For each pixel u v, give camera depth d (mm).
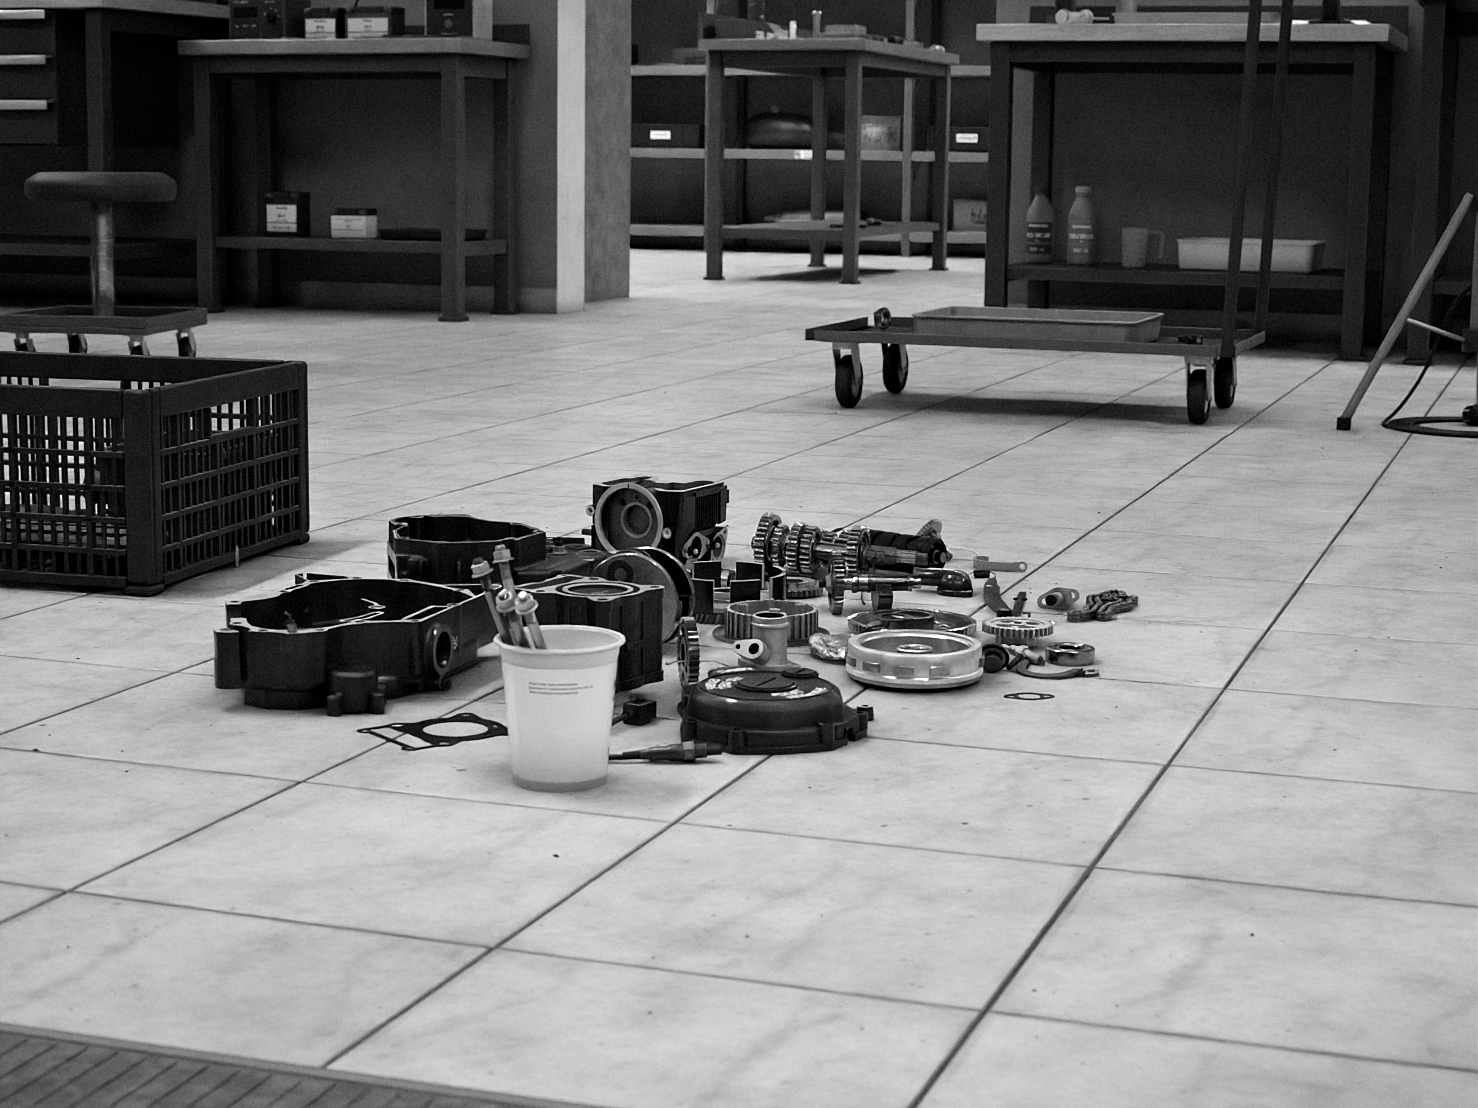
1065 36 5966
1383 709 2120
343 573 2739
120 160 7610
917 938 1483
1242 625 2498
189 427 2645
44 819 1718
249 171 7464
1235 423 4432
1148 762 1925
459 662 2197
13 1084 1212
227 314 7033
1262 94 6429
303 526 2931
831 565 2533
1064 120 6614
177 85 7377
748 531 3082
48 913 1506
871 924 1509
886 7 12016
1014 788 1840
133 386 4868
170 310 5414
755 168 12362
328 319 6865
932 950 1461
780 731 1935
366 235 7041
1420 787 1856
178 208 7565
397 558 2420
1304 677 2249
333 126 7346
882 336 4489
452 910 1526
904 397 4828
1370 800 1815
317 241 6952
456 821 1730
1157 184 6556
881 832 1716
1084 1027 1333
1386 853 1676
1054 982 1406
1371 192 6279
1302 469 3779
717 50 9136
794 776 1868
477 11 6919
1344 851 1680
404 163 7286
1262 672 2269
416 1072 1255
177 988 1375
